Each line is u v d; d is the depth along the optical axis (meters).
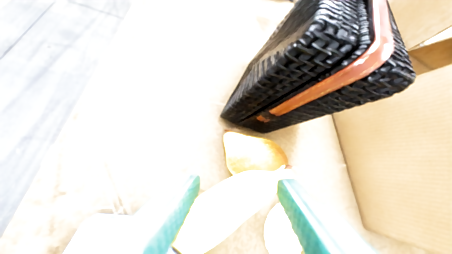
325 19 0.068
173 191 0.069
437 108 0.185
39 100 0.824
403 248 0.251
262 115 0.147
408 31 0.296
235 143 0.158
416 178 0.192
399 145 0.211
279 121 0.160
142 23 0.220
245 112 0.164
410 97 0.208
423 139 0.191
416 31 0.283
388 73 0.079
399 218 0.200
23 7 0.966
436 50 0.277
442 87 0.184
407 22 0.301
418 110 0.199
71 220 0.123
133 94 0.178
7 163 0.696
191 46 0.239
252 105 0.142
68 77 0.917
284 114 0.144
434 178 0.179
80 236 0.108
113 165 0.146
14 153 0.716
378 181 0.226
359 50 0.074
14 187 0.678
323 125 0.292
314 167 0.243
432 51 0.281
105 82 0.171
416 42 0.279
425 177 0.185
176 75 0.209
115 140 0.154
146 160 0.158
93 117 0.154
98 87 0.166
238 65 0.264
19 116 0.770
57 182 0.127
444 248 0.165
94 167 0.140
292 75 0.094
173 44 0.227
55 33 0.981
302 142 0.253
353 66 0.074
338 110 0.115
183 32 0.244
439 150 0.178
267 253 0.169
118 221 0.120
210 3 0.299
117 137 0.156
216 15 0.292
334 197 0.236
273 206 0.192
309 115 0.132
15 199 0.666
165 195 0.066
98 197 0.134
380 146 0.230
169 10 0.250
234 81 0.246
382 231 0.214
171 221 0.055
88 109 0.155
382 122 0.233
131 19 0.215
